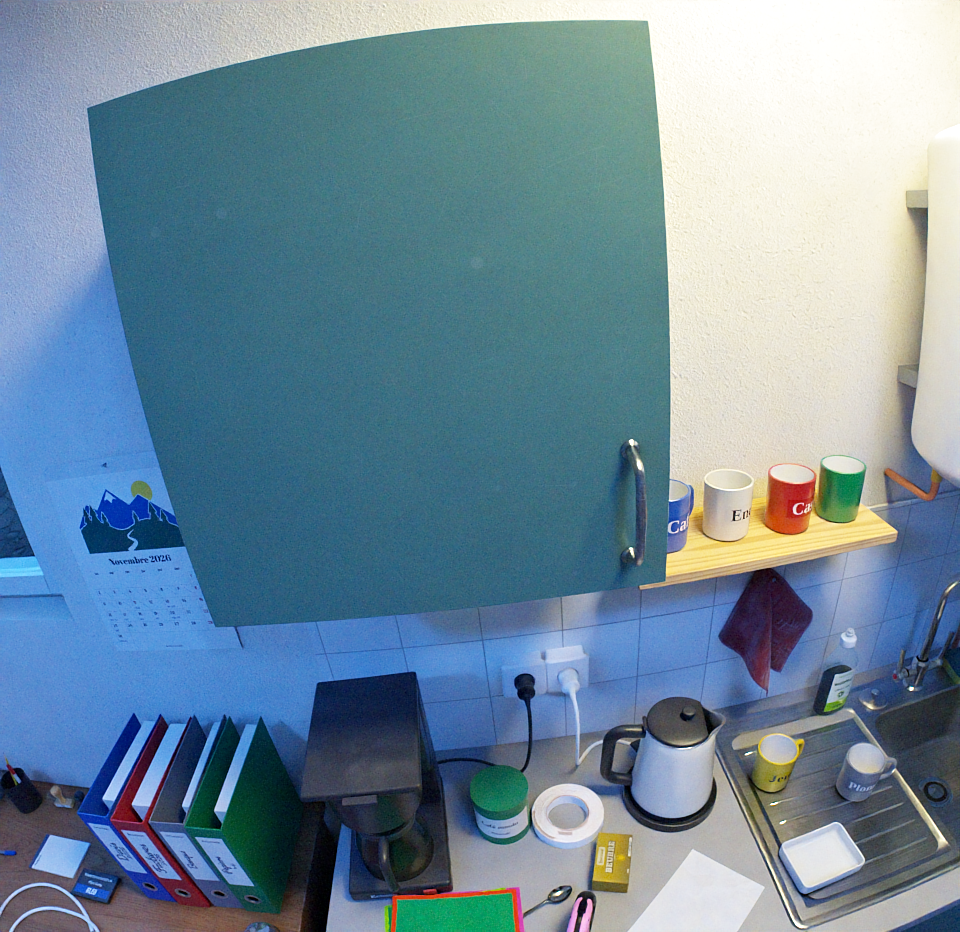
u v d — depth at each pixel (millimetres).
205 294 514
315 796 714
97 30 646
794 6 685
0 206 728
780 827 867
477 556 631
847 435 955
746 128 761
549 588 651
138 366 534
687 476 966
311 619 653
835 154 775
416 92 460
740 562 811
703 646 1096
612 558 641
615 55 453
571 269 526
